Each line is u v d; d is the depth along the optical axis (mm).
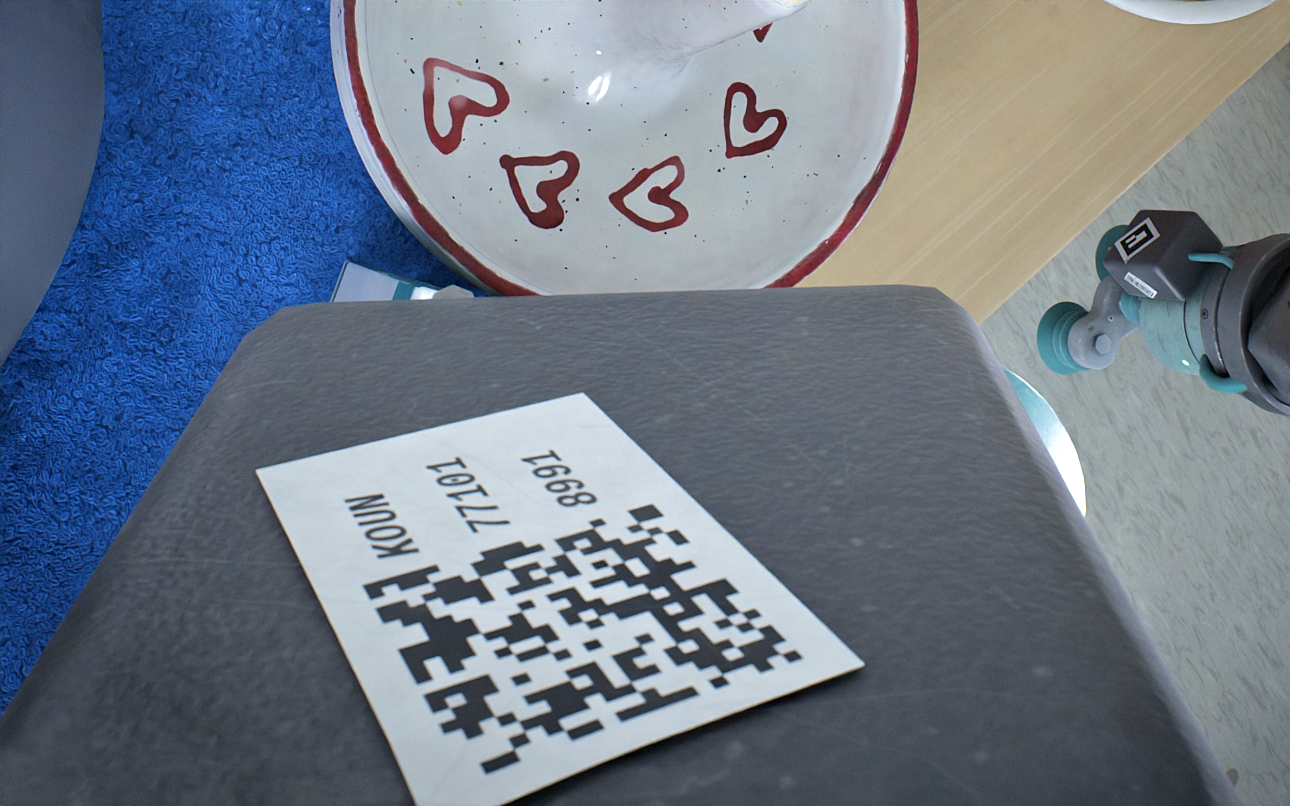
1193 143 1709
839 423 53
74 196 248
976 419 53
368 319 62
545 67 342
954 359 58
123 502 308
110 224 312
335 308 64
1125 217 1662
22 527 300
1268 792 1669
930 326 61
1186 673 1639
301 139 329
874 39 379
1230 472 1688
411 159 328
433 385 56
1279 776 1677
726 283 352
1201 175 1710
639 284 348
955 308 64
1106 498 1618
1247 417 1705
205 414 55
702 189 361
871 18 380
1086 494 1608
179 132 319
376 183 322
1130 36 427
